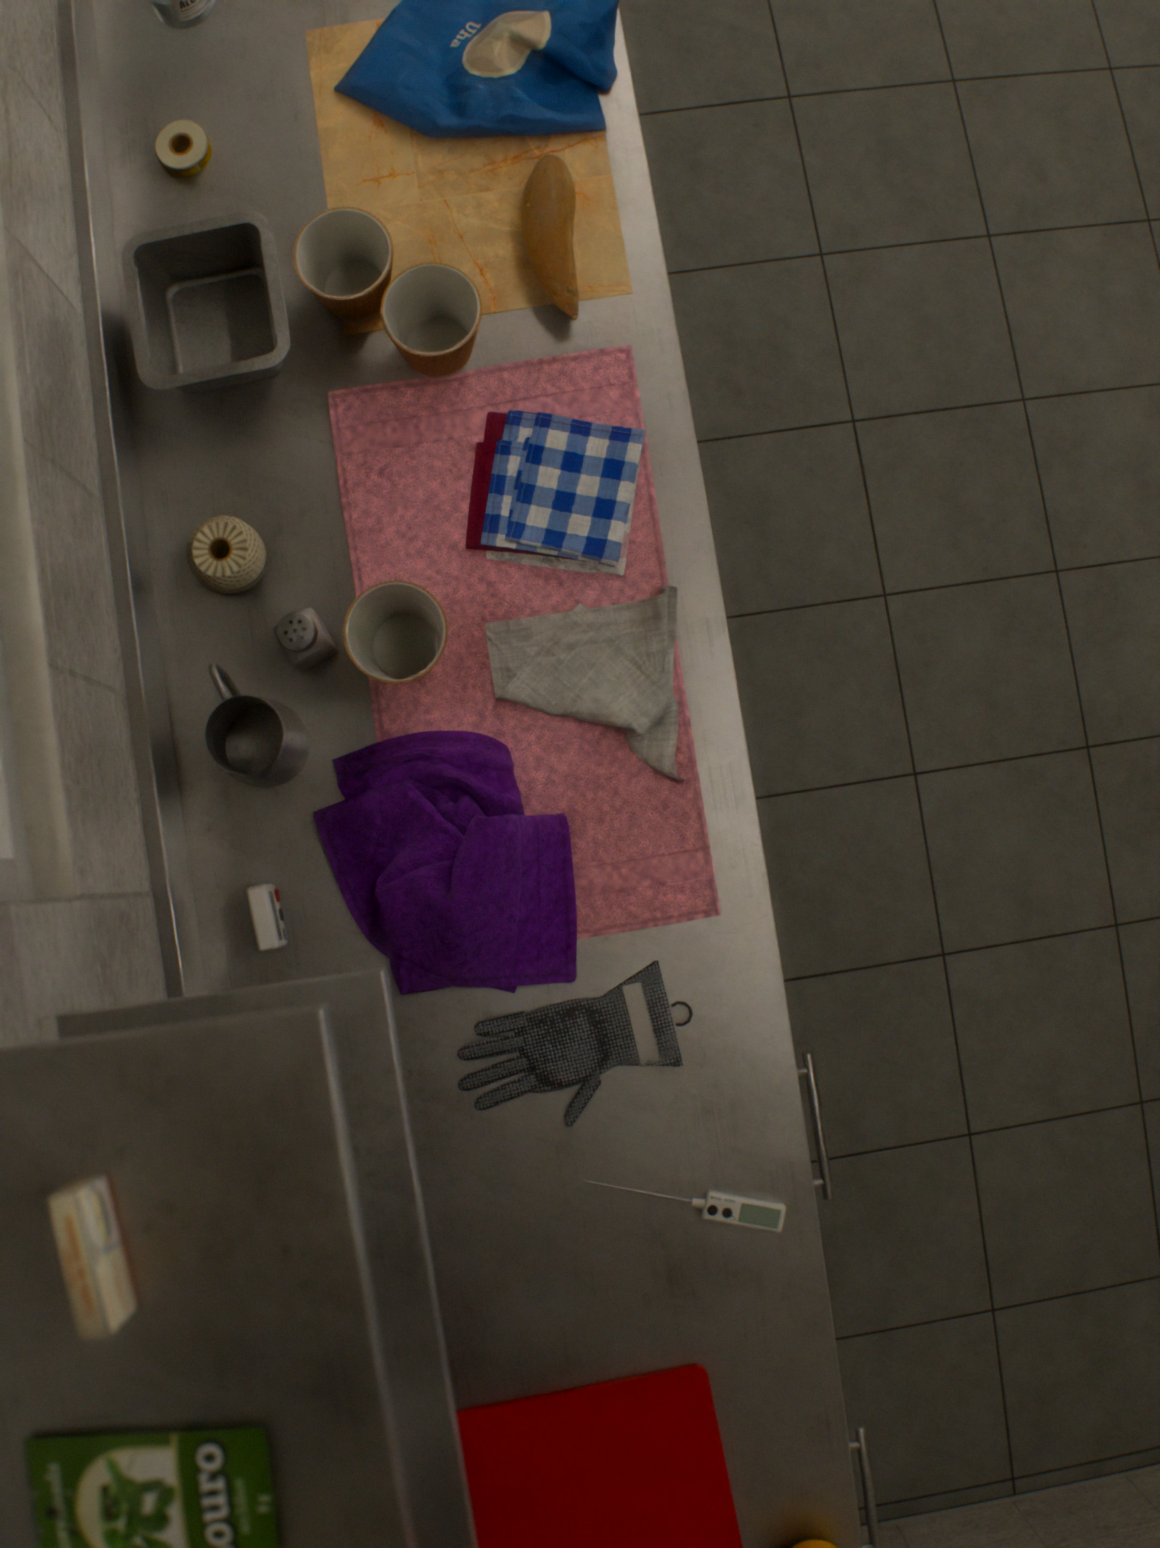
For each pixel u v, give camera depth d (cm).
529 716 164.9
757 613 256.9
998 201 261.4
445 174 169.1
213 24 170.7
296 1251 85.1
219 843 164.5
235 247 163.4
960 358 259.5
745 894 164.0
